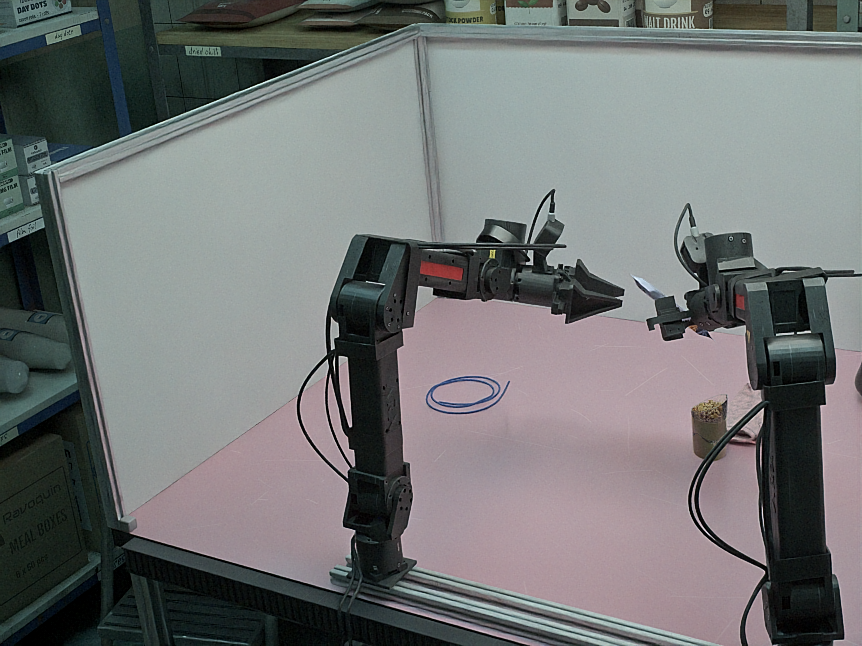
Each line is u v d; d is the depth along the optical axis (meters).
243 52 2.937
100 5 2.897
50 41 2.794
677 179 2.447
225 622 2.722
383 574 1.812
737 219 2.415
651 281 2.553
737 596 1.752
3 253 3.348
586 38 2.414
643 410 2.257
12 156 2.792
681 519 1.936
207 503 2.102
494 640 1.718
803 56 2.244
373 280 1.747
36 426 3.099
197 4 3.542
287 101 2.297
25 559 2.956
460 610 1.754
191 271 2.144
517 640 1.709
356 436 1.779
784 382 1.467
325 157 2.411
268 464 2.202
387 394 1.751
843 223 2.316
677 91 2.383
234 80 3.574
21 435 3.014
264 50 2.906
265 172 2.271
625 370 2.405
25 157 2.816
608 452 2.136
